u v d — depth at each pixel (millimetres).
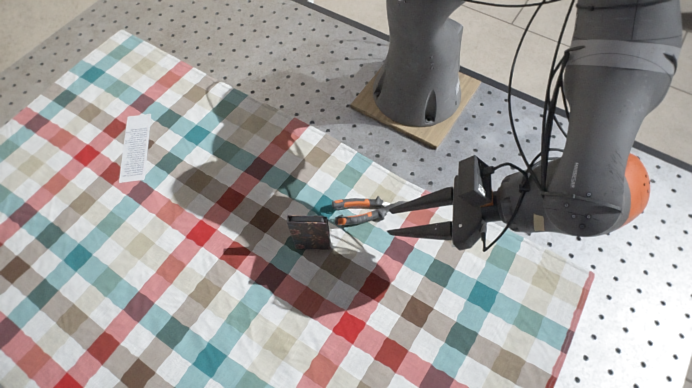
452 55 1042
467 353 915
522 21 2674
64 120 1228
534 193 677
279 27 1391
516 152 1150
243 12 1427
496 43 2589
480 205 700
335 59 1320
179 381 899
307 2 1449
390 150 1161
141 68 1317
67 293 991
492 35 2621
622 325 936
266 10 1430
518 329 936
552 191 628
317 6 1439
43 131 1211
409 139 1176
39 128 1216
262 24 1399
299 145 1172
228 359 918
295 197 1098
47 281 1005
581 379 887
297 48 1345
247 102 1246
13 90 1287
